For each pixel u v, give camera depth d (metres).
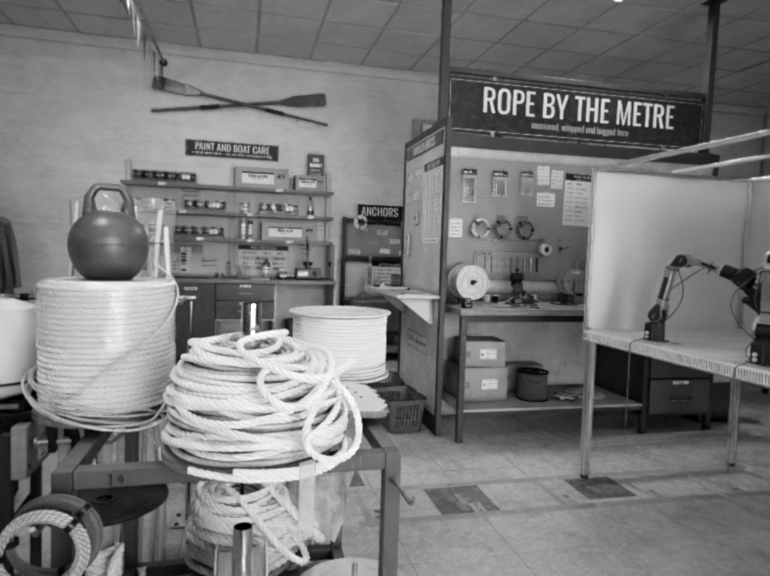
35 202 5.976
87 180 6.076
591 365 3.190
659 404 4.083
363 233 6.795
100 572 1.525
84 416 1.432
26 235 5.977
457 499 2.895
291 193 6.433
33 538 1.860
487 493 2.979
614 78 6.809
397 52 6.142
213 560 1.843
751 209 3.435
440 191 3.873
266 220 6.535
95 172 6.089
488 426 4.138
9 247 5.274
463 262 4.325
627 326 3.286
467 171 4.220
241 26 5.560
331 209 6.708
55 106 5.959
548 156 4.452
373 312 2.095
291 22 5.419
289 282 6.032
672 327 3.371
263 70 6.420
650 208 3.271
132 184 6.037
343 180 6.718
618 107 4.600
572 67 6.449
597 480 3.205
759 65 6.226
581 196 4.520
